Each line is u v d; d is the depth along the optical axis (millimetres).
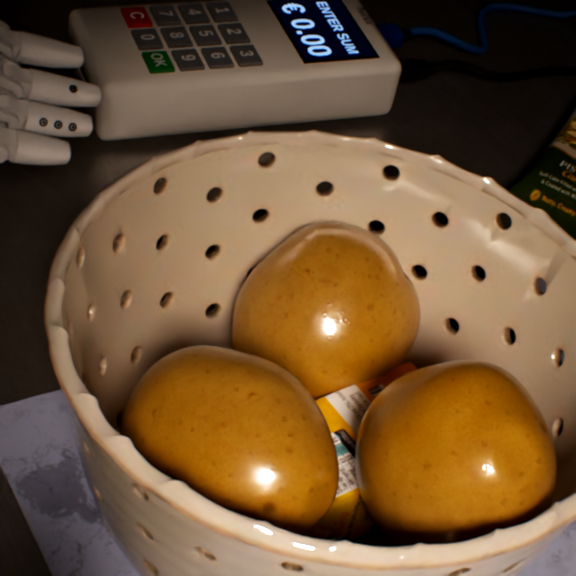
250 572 484
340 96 827
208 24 824
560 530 508
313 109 827
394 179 641
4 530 595
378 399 540
